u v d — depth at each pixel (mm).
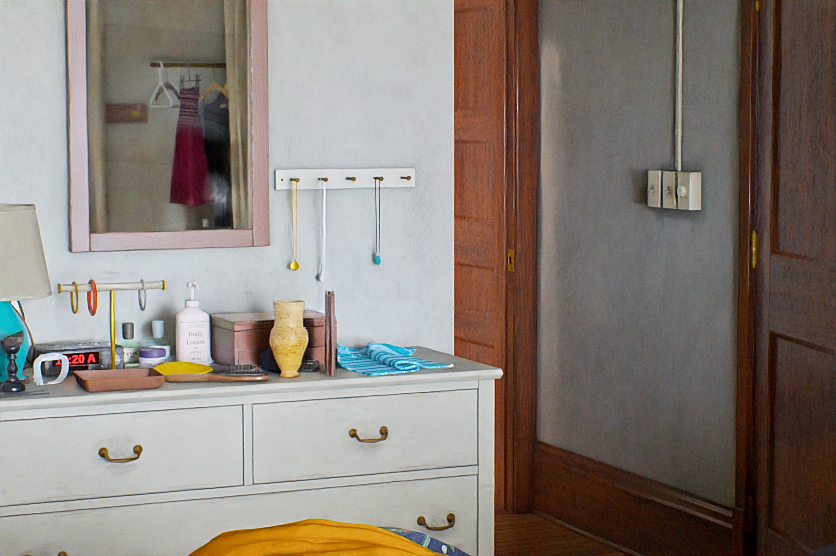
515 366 6661
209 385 4049
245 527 4091
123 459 3934
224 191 4512
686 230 5723
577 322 6394
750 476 5446
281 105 4568
